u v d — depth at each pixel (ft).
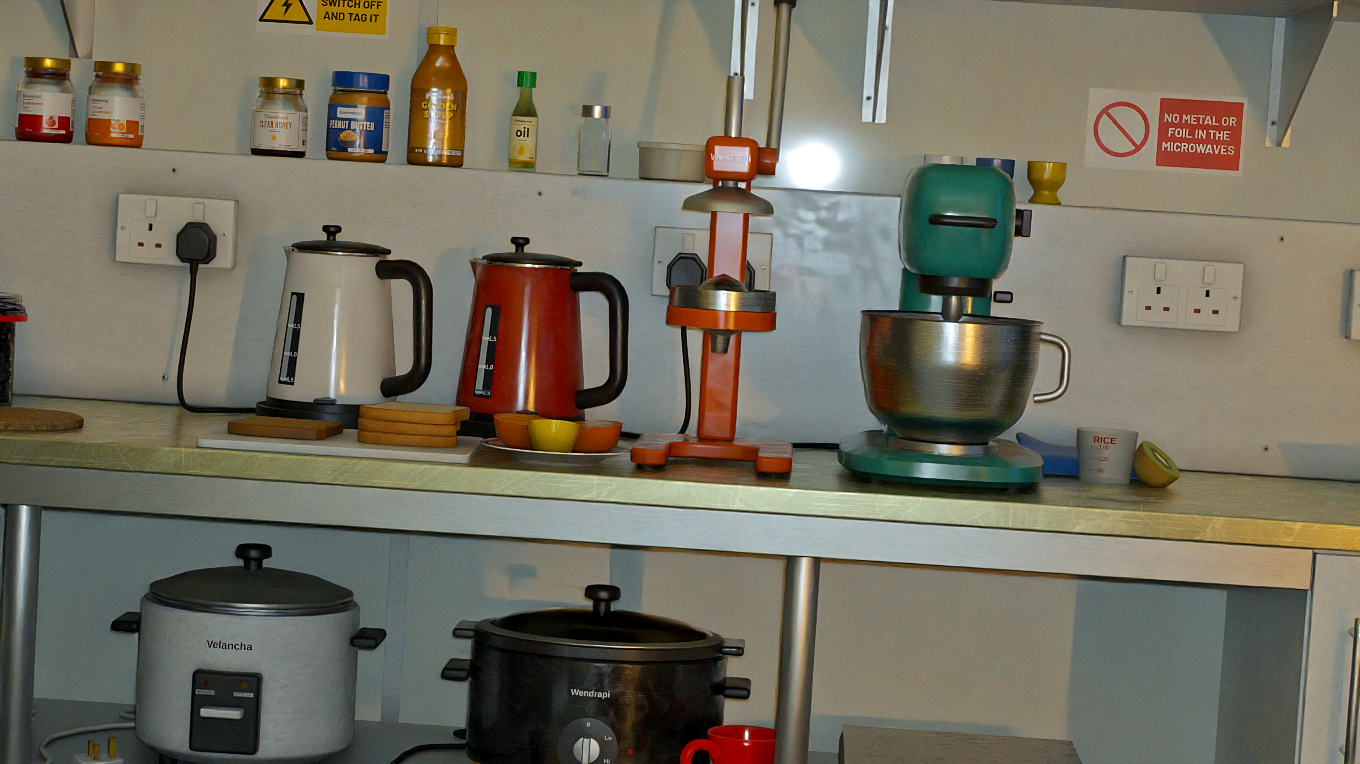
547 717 11.483
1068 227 12.285
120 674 12.918
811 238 12.332
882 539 10.711
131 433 11.187
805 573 10.888
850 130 12.629
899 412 11.030
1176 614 12.708
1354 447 12.296
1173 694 12.732
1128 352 12.309
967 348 10.892
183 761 11.753
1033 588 12.726
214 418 12.008
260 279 12.440
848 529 10.713
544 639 11.499
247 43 12.712
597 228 12.367
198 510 10.808
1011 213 10.978
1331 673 10.675
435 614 12.842
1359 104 12.533
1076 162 12.598
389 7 12.666
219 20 12.710
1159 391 12.314
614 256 12.372
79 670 12.924
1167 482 11.509
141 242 12.346
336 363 11.762
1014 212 11.029
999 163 12.371
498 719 11.585
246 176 12.414
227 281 12.446
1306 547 10.637
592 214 12.364
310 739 11.602
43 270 12.476
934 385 10.927
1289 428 12.302
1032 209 12.286
